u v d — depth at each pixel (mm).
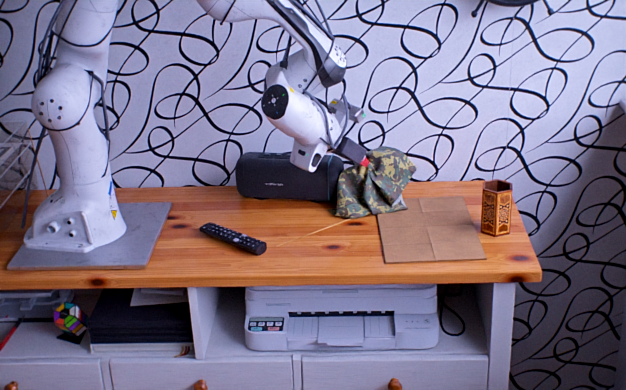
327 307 1917
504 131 2109
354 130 2124
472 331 1940
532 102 2075
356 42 2030
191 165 2182
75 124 1723
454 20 1999
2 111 2140
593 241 2226
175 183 2205
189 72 2078
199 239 1911
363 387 1894
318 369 1878
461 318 1979
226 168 2181
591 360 2381
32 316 2048
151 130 2146
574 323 2333
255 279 1764
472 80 2058
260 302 1919
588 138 2108
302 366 1877
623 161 2130
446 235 1871
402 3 1987
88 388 1925
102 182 1853
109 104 2121
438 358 1858
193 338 1864
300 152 1835
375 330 1889
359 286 1889
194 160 2175
